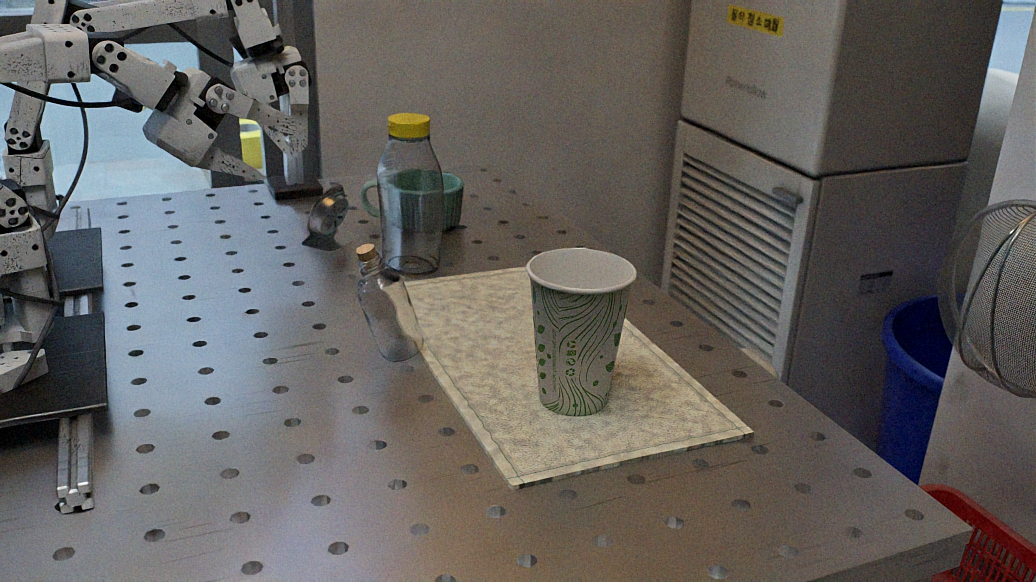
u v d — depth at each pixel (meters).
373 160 1.616
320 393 0.731
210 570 0.544
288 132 0.769
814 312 1.559
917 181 1.534
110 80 0.699
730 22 1.586
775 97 1.503
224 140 1.533
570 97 1.715
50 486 0.611
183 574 0.540
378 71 1.558
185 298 0.886
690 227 1.796
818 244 1.502
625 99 1.761
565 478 0.640
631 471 0.650
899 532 0.597
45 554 0.551
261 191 1.170
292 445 0.665
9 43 0.619
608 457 0.657
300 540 0.572
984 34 1.466
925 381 1.344
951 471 1.104
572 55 1.683
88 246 0.919
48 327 0.678
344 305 0.877
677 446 0.672
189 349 0.789
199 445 0.660
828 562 0.569
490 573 0.551
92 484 0.603
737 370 0.787
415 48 1.567
